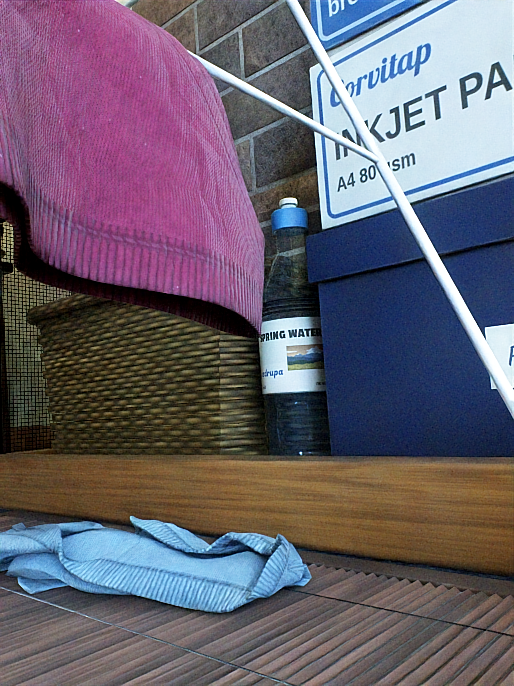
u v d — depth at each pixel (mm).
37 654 254
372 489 381
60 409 753
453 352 405
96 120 184
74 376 727
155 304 203
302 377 504
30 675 236
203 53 956
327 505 403
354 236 453
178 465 504
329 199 486
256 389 582
